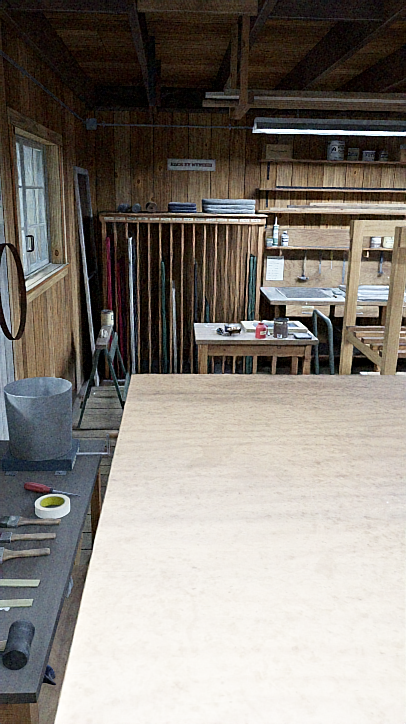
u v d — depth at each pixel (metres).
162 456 0.491
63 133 4.812
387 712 0.250
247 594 0.323
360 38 3.225
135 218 5.508
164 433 0.538
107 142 6.105
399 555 0.360
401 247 1.801
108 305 5.674
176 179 6.232
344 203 6.319
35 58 3.815
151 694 0.257
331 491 0.437
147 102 6.039
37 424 2.169
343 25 3.547
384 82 4.586
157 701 0.253
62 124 4.766
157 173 6.208
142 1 2.770
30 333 3.712
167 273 6.494
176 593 0.322
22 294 3.264
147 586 0.328
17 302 3.395
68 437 2.276
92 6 2.811
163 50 4.487
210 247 6.438
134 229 6.353
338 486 0.445
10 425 2.209
